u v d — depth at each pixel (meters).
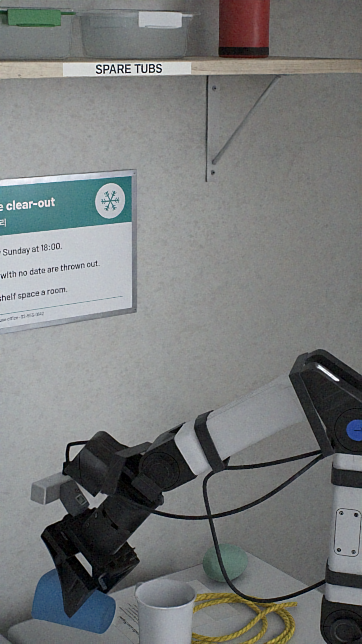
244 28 1.695
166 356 1.901
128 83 1.748
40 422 1.779
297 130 1.971
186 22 1.789
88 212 1.745
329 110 2.006
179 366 1.922
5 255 1.675
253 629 1.659
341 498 1.381
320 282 2.079
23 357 1.736
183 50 1.796
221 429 1.396
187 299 1.903
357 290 2.141
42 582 1.539
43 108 1.670
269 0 1.711
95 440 1.447
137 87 1.759
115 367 1.843
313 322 2.090
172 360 1.911
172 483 1.419
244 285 1.972
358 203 2.096
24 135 1.660
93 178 1.738
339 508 1.385
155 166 1.809
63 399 1.796
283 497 2.137
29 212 1.684
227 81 1.860
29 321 1.722
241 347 1.997
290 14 1.910
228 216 1.919
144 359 1.875
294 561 2.191
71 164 1.717
